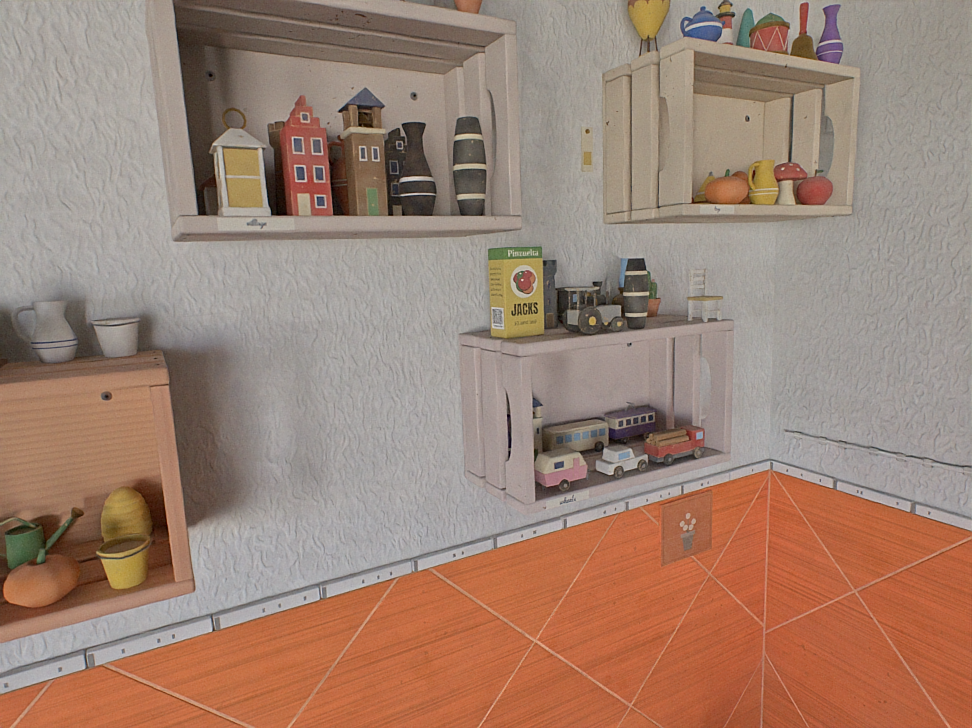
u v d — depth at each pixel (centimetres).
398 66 59.7
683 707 92.8
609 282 77.3
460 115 60.9
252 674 60.8
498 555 73.2
